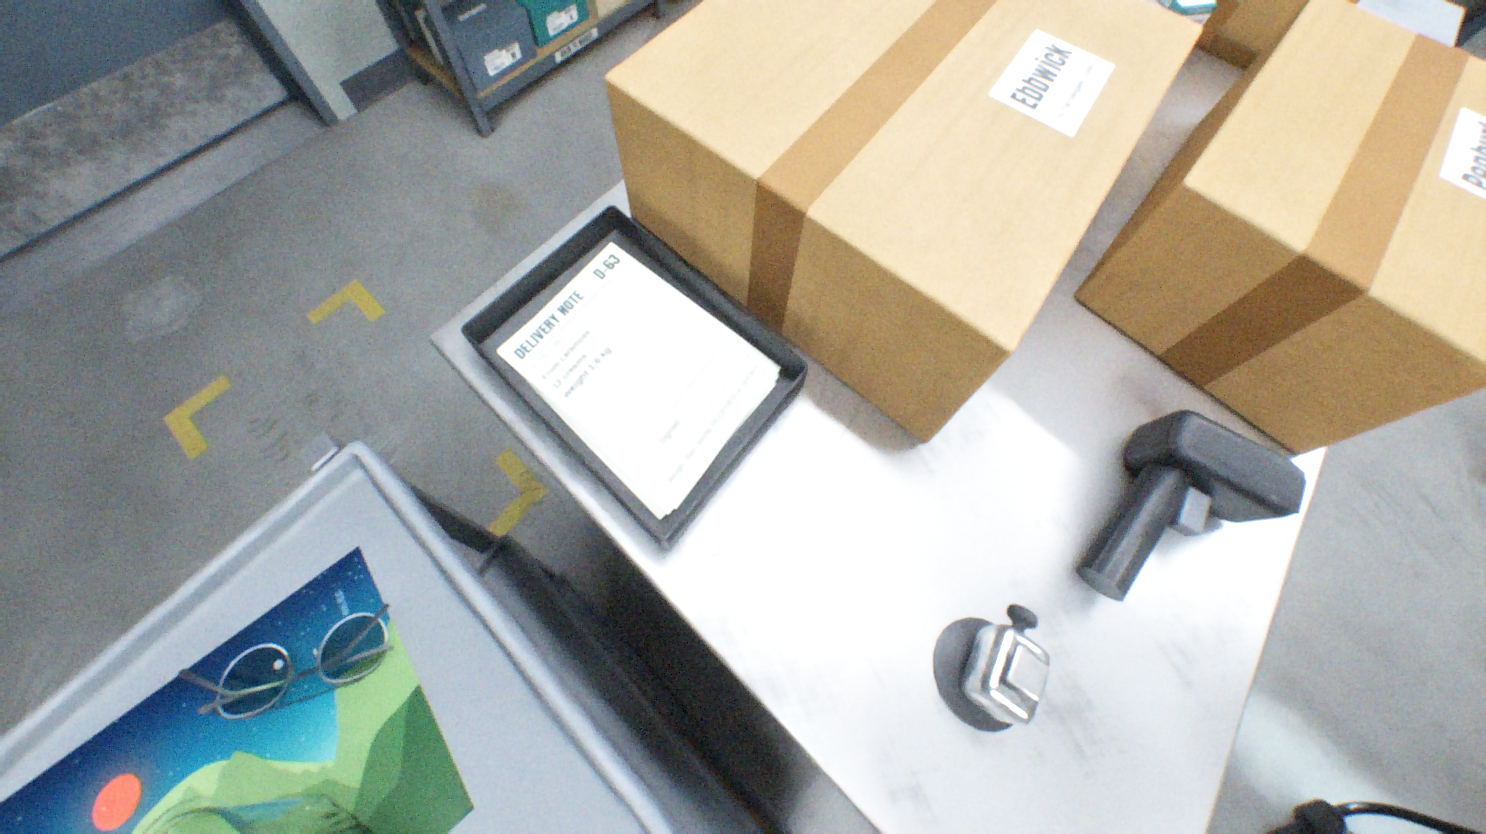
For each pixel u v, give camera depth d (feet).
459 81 5.413
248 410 4.534
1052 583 1.324
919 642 1.259
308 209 5.487
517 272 1.682
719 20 1.456
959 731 1.184
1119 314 1.614
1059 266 1.125
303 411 4.544
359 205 5.529
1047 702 1.213
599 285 1.631
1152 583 1.331
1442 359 1.141
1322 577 4.184
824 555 1.338
